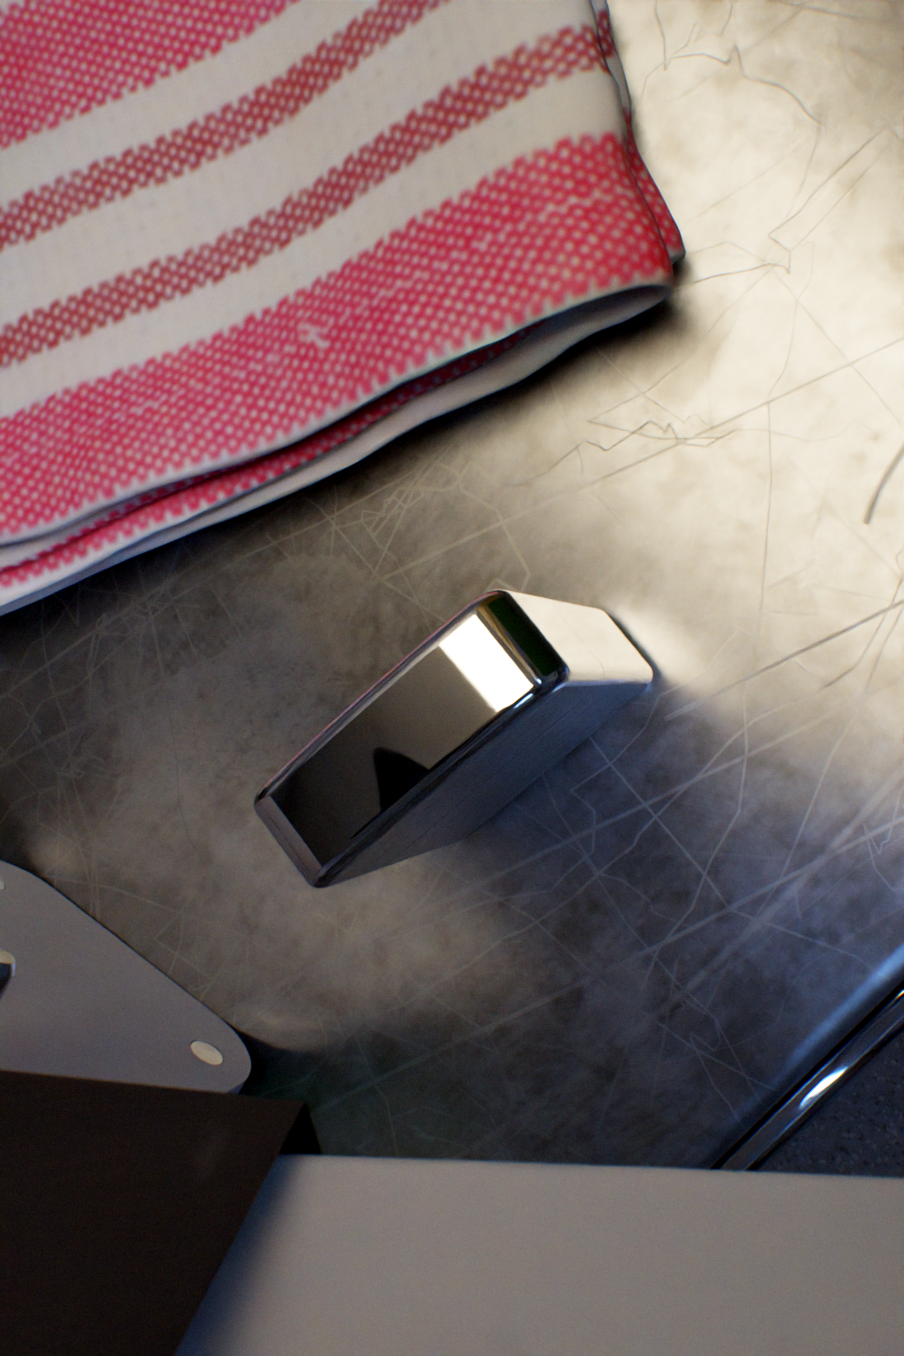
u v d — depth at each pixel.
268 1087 0.217
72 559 0.211
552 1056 0.204
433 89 0.188
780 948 0.194
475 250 0.182
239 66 0.207
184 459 0.199
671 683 0.199
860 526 0.191
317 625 0.215
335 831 0.153
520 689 0.147
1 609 0.218
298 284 0.198
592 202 0.178
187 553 0.222
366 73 0.195
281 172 0.204
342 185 0.197
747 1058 0.195
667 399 0.199
